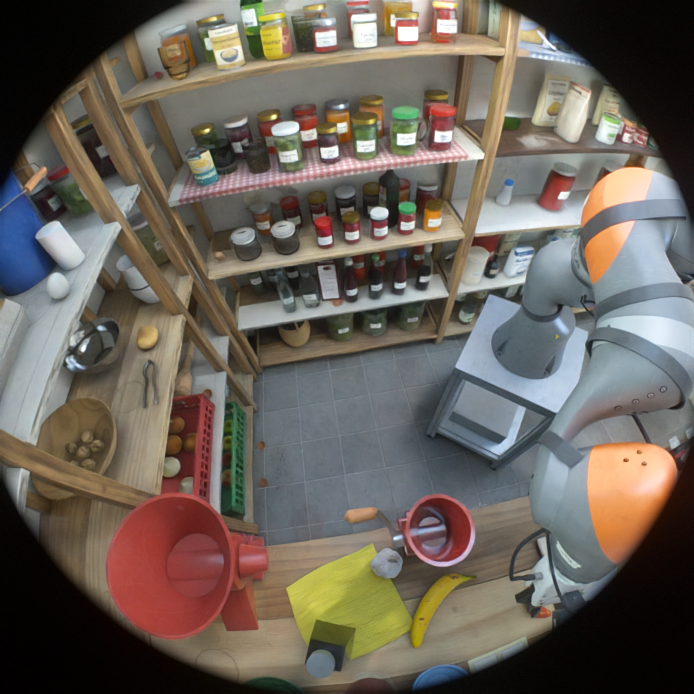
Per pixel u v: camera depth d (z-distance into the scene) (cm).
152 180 91.6
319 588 58.7
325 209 133.0
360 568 60.3
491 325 113.6
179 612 36.3
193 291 125.1
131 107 80.3
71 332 55.9
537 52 74.9
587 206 41.0
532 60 100.9
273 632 54.4
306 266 169.1
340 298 159.7
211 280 130.1
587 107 92.4
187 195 99.1
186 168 112.1
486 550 60.1
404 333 188.6
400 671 48.5
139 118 100.9
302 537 138.6
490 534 61.8
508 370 102.4
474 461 151.9
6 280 58.7
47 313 57.9
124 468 76.0
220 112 105.2
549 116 109.6
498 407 141.6
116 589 34.5
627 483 26.9
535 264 79.1
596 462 31.1
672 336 29.2
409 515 43.5
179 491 104.3
